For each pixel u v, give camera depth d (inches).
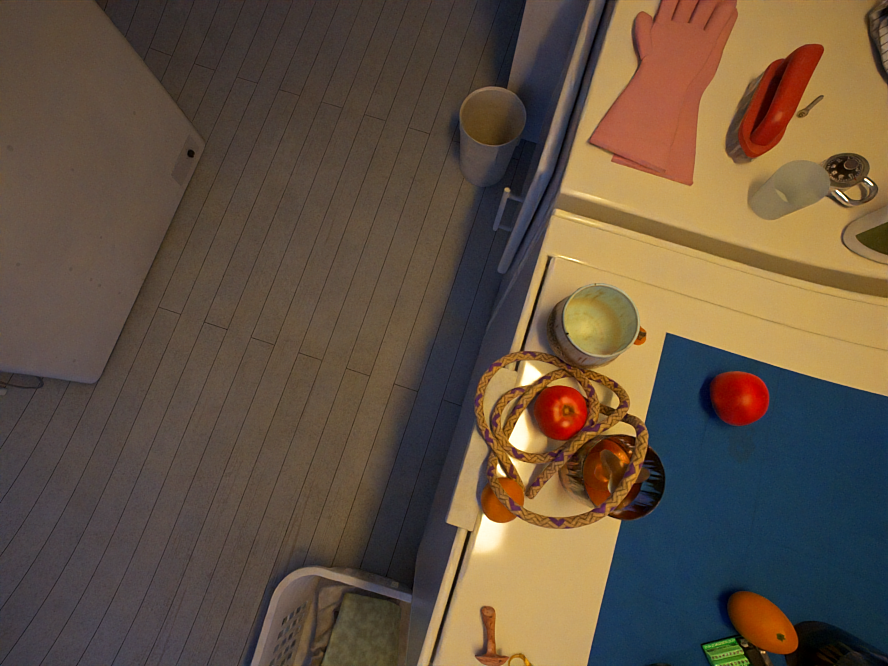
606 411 21.97
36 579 56.42
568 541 22.24
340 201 65.05
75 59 45.02
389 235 64.11
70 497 57.97
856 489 22.66
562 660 21.31
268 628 45.04
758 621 19.92
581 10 46.18
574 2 45.68
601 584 21.89
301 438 59.14
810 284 25.12
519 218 38.48
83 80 45.94
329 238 64.06
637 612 21.65
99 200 50.77
